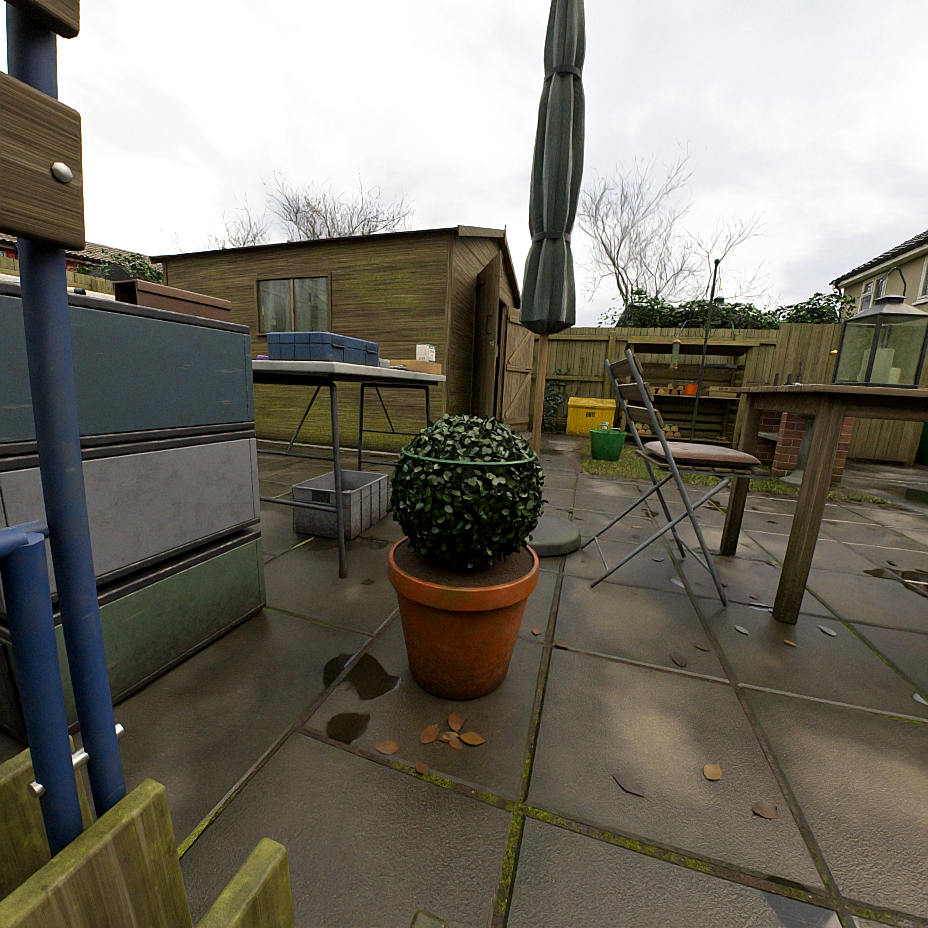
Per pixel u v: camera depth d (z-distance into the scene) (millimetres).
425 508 744
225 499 982
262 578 1129
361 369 1316
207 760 682
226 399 956
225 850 547
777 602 1228
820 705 868
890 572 1612
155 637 839
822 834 595
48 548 645
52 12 151
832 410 1075
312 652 987
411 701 848
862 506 2690
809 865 551
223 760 685
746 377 5394
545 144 1473
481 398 4020
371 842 572
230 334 946
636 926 483
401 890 515
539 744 754
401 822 603
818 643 1102
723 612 1257
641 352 6194
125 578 799
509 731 783
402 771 691
